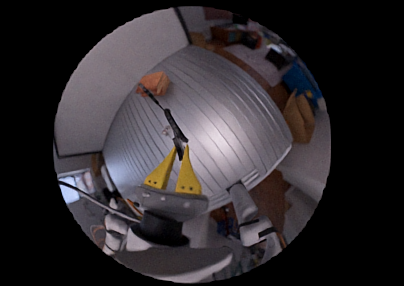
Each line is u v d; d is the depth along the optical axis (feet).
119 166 2.129
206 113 1.403
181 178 0.331
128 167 1.977
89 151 1.788
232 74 1.227
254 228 0.335
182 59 1.422
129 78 1.431
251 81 1.122
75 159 2.264
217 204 1.386
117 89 1.414
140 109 1.748
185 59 1.431
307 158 0.760
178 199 0.256
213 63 1.269
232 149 1.374
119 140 2.032
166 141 1.607
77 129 0.811
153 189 0.315
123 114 1.970
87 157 4.006
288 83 1.567
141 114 1.742
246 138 1.267
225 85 1.306
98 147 2.238
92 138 1.683
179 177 0.337
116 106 1.856
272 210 2.828
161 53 1.289
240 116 1.267
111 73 0.847
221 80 1.282
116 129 2.071
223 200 1.348
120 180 2.209
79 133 0.953
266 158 1.176
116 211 0.183
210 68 1.301
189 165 0.379
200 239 1.428
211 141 1.415
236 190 1.095
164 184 0.340
